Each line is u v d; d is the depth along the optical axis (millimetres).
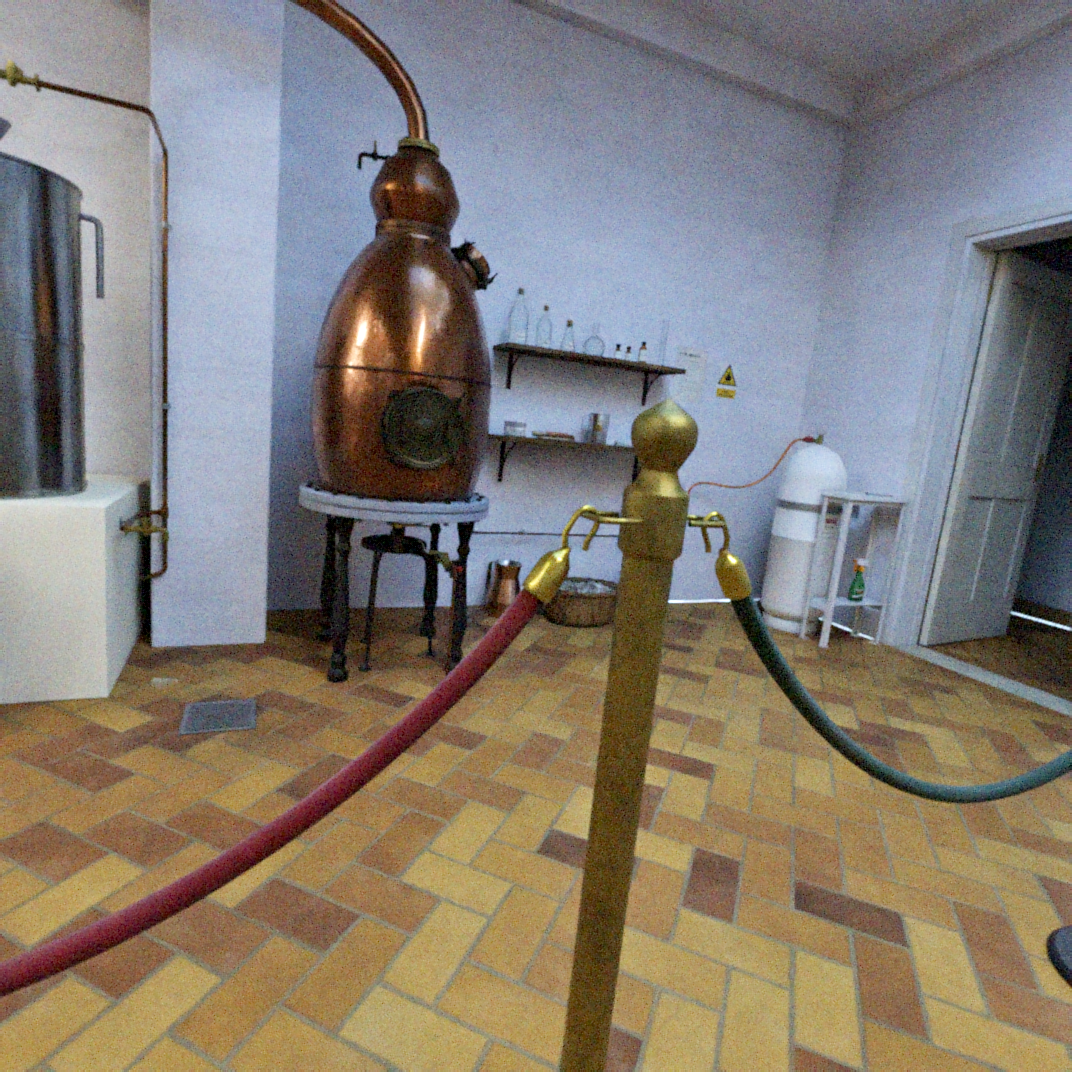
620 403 3469
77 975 1039
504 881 1348
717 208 3470
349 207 2780
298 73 2615
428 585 2535
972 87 3046
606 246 3267
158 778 1588
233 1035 965
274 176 2265
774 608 3462
